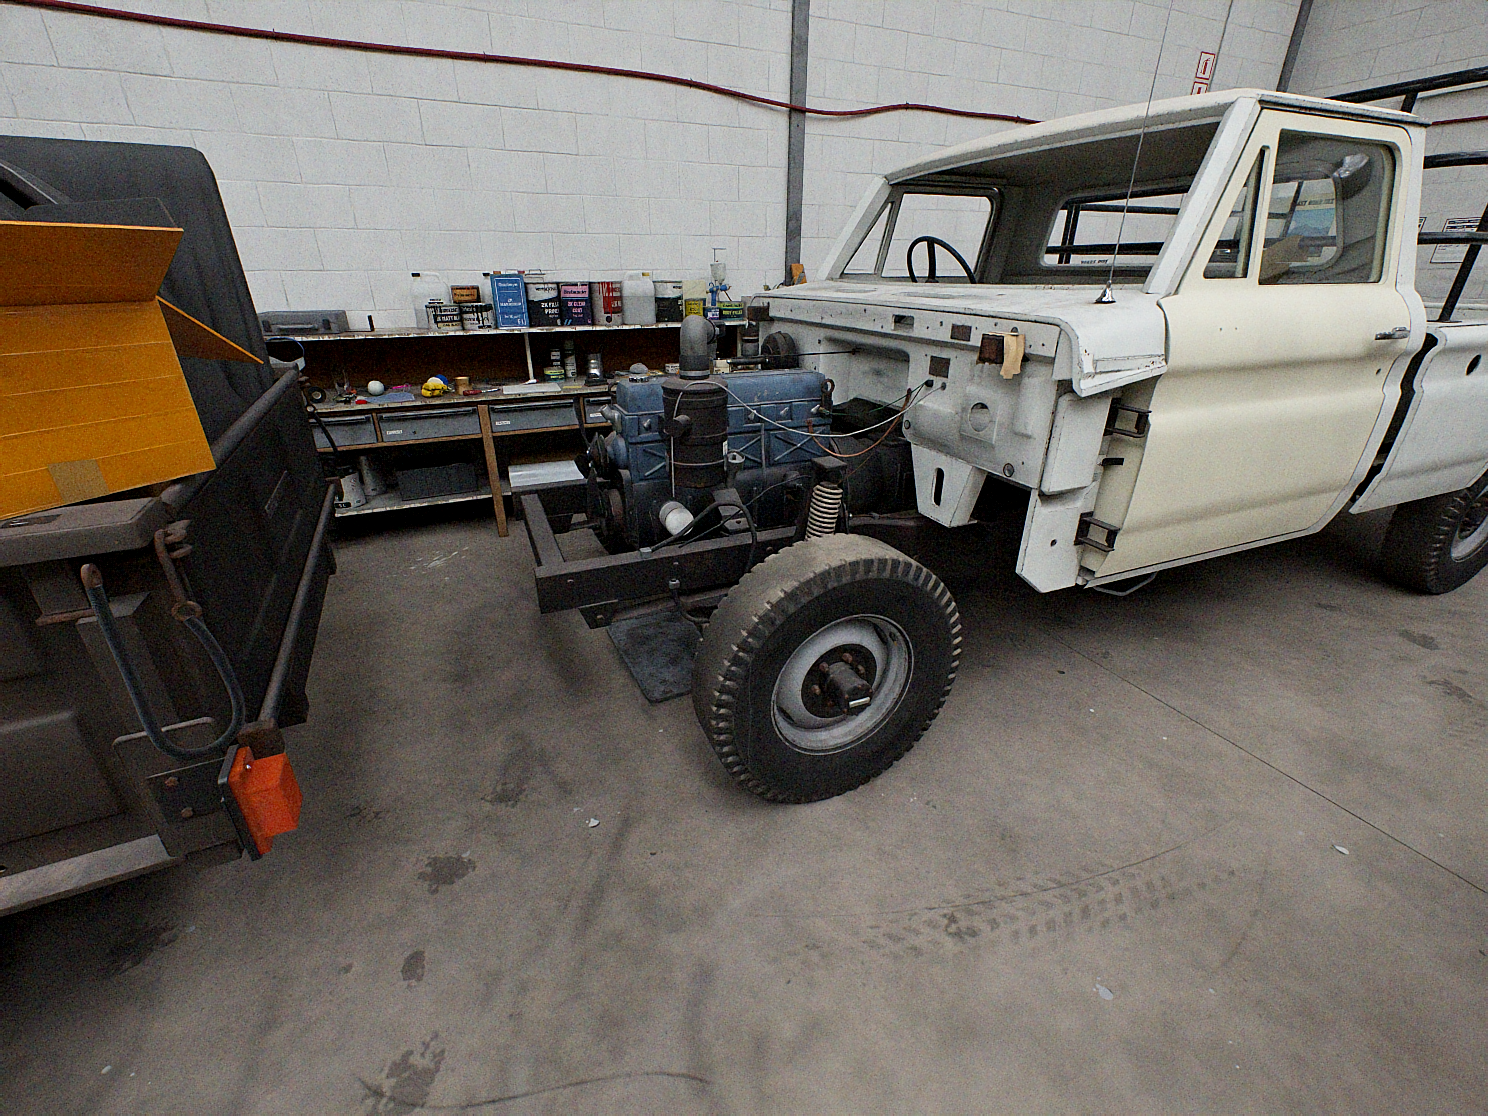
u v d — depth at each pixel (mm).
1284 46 5417
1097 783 1914
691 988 1370
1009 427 1750
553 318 3551
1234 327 1642
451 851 1692
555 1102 1183
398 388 3563
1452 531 2755
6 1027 1300
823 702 1764
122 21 2755
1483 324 2137
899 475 2486
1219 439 1766
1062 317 1520
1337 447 2009
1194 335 1590
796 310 2678
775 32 3800
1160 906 1545
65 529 766
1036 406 1650
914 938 1472
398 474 3455
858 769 1833
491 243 3618
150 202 948
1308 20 5400
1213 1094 1194
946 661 1799
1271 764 1987
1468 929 1491
